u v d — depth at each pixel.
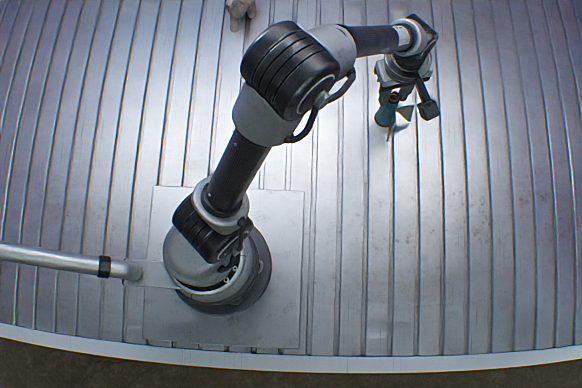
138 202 0.936
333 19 1.025
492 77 0.998
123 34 1.019
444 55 1.008
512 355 0.872
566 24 1.035
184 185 0.956
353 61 0.439
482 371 1.597
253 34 1.016
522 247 0.917
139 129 0.970
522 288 0.899
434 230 0.925
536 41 1.021
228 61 1.002
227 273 0.685
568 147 0.966
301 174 0.949
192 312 0.873
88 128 0.970
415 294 0.910
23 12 1.041
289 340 0.863
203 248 0.579
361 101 0.982
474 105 0.983
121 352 0.874
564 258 0.911
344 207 0.935
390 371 0.869
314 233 0.936
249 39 1.013
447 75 0.997
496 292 0.898
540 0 1.062
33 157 0.957
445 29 1.022
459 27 1.024
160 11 1.045
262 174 0.961
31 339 0.875
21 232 0.926
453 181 0.946
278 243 0.902
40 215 0.929
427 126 0.971
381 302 0.895
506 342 0.876
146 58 1.005
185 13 1.029
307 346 0.889
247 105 0.422
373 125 0.971
